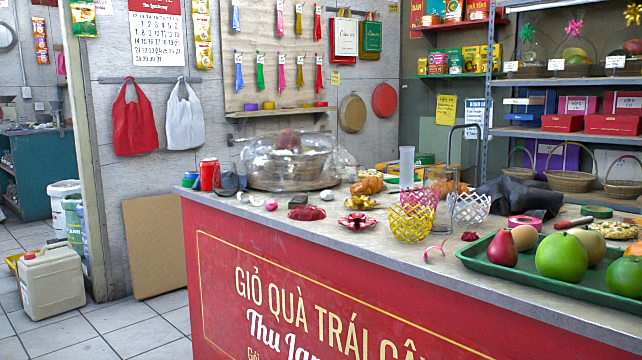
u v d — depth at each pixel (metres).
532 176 3.117
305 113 3.434
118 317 2.476
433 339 0.956
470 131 3.684
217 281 1.621
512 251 0.888
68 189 3.201
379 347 1.076
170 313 2.510
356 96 3.745
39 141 4.266
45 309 2.460
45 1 4.959
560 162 3.151
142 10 2.559
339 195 1.545
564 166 3.135
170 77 2.719
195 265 1.733
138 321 2.430
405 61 4.050
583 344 0.737
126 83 2.519
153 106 2.676
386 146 4.098
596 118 2.699
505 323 0.831
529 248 0.983
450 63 3.506
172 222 2.773
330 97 3.578
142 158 2.674
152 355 2.118
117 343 2.223
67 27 2.337
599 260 0.885
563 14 3.072
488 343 0.863
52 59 5.125
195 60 2.807
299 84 3.303
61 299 2.509
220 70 2.927
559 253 0.804
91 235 2.550
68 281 2.523
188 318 2.452
